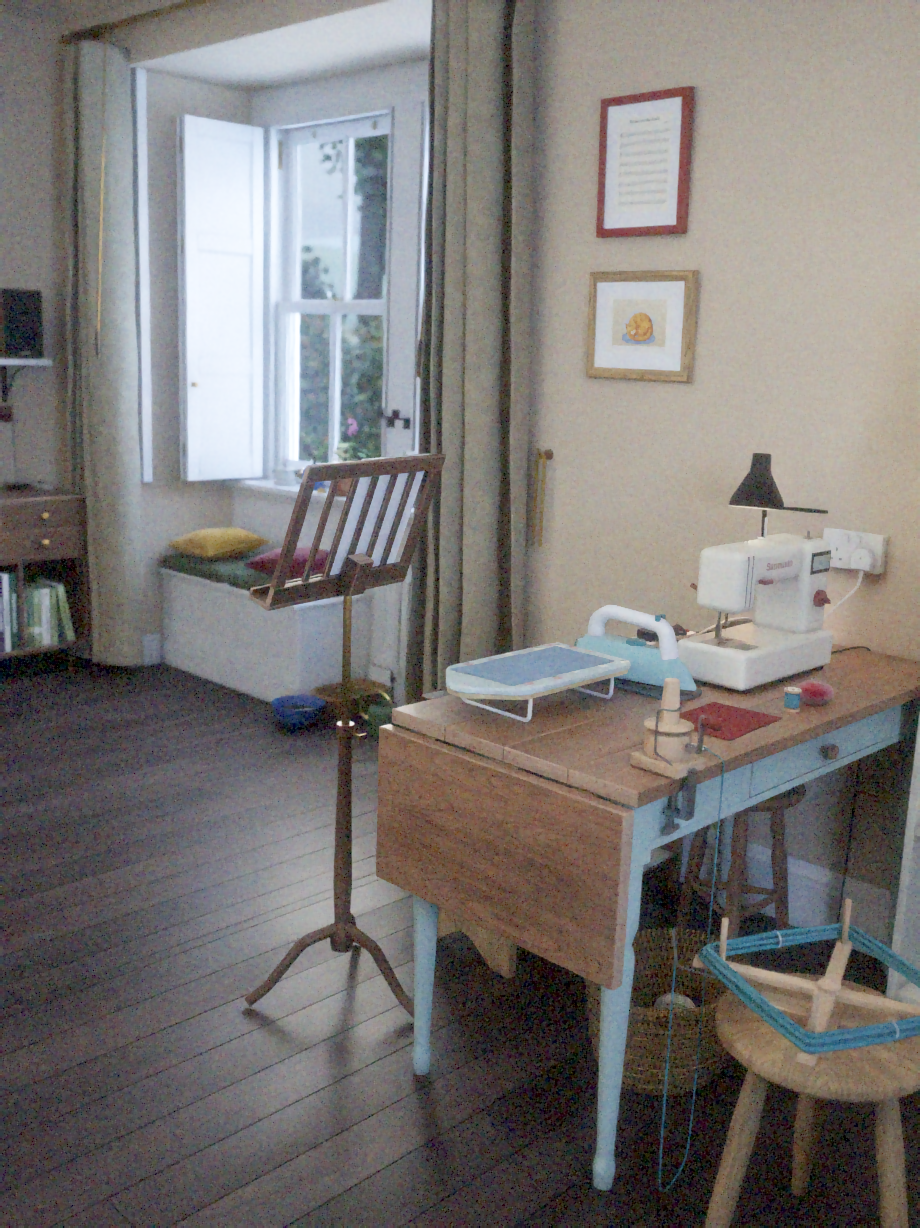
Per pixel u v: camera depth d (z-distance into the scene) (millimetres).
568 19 3305
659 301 3185
